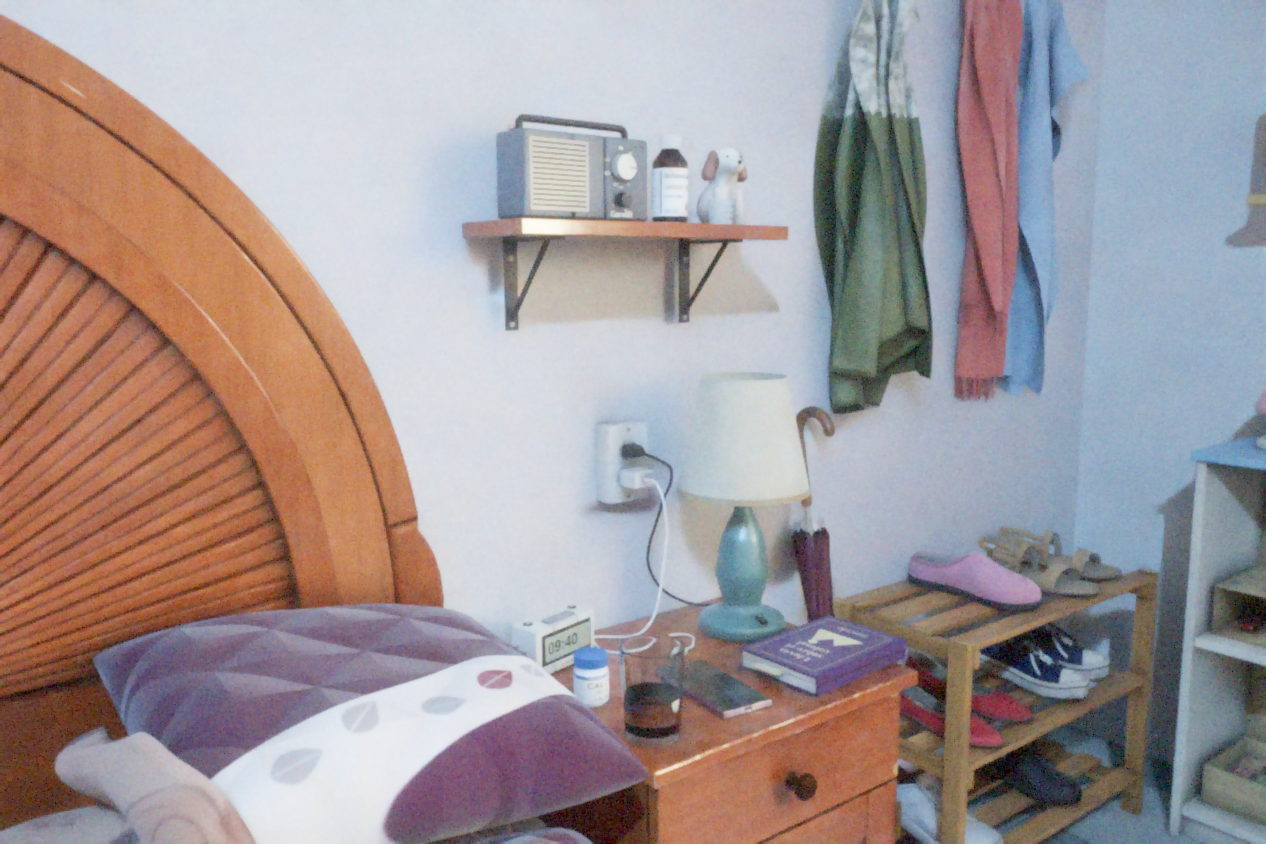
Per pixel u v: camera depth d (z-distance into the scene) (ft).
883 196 5.347
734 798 3.747
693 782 3.608
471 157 4.253
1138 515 7.233
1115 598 7.425
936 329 6.322
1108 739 7.566
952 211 6.290
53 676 3.395
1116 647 7.452
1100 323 7.332
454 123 4.189
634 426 4.801
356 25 3.896
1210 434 6.791
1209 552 6.102
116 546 3.466
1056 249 7.053
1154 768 7.152
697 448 4.555
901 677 4.222
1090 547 7.546
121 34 3.414
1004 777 6.362
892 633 5.569
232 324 3.568
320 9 3.807
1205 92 6.627
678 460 5.140
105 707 3.436
